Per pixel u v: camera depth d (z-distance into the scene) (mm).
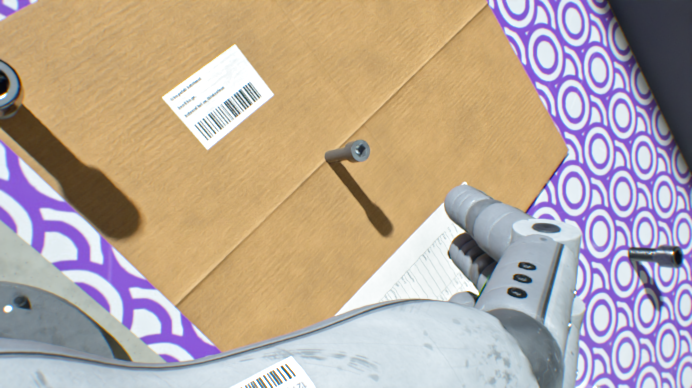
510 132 550
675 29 638
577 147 622
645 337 687
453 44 509
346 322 69
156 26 354
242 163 384
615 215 661
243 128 385
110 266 336
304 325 407
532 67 581
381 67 459
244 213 383
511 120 552
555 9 608
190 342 362
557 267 103
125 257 337
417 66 482
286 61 407
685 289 751
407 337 66
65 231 323
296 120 410
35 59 314
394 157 463
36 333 958
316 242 416
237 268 378
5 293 935
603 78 658
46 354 53
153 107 350
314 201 416
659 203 721
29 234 312
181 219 358
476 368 66
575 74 625
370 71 452
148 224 346
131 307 342
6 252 976
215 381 57
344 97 436
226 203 376
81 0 329
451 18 509
